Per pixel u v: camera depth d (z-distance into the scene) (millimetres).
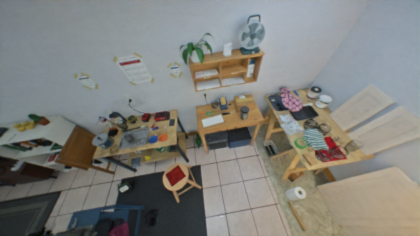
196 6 912
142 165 2039
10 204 1845
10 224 1699
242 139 1892
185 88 1469
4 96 1219
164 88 1425
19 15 815
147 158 1839
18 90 1194
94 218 1169
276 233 1443
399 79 964
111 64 1137
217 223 1537
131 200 1754
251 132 2232
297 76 1584
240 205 1624
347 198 1354
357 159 1160
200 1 894
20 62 1019
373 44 1071
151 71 1245
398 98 985
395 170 1039
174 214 1621
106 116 1628
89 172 2040
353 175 1412
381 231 1145
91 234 1068
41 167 1834
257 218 1535
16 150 1527
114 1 831
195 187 1786
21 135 1344
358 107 1205
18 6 785
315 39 1241
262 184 1744
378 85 1084
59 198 1846
